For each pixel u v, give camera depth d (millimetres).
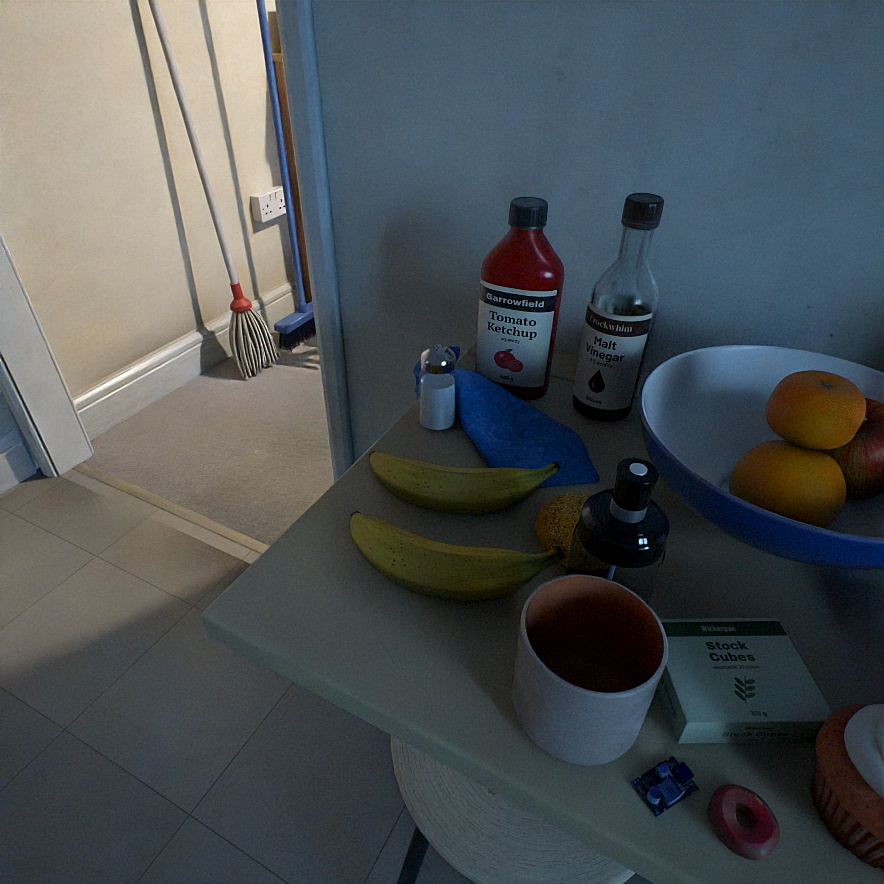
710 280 642
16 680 1225
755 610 458
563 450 590
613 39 573
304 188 800
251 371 2104
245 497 1643
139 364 1910
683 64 558
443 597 454
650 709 396
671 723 386
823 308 608
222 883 963
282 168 1986
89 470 1716
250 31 1931
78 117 1554
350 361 949
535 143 651
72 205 1601
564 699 327
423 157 718
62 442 1680
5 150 1436
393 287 836
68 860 988
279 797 1058
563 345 761
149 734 1141
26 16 1402
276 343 2312
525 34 604
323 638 433
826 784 330
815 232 578
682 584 476
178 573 1437
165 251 1882
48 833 1017
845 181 549
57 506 1608
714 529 523
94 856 991
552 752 360
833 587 476
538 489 559
